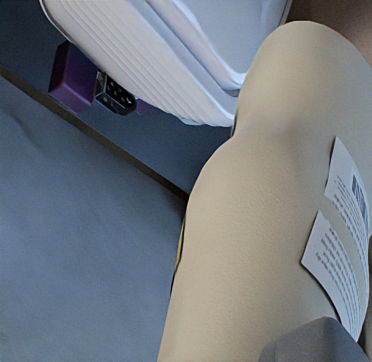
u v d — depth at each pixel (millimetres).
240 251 159
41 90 549
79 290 500
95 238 525
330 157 186
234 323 152
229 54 346
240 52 350
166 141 594
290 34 211
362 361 138
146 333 525
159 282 550
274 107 192
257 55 214
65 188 524
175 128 530
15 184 497
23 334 460
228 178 169
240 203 165
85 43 358
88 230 524
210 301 155
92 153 552
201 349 151
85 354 485
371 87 214
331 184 177
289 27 215
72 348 480
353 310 174
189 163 599
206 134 555
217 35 341
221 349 149
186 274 163
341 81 203
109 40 340
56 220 509
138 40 330
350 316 172
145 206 568
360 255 180
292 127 185
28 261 482
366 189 201
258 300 155
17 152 507
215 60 345
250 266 158
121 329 512
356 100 204
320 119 193
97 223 531
